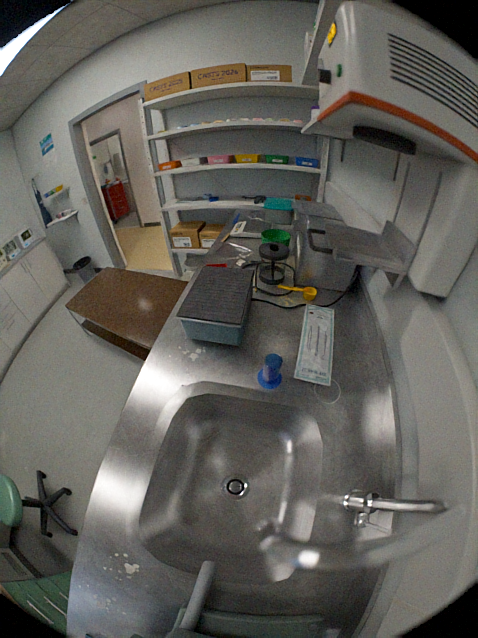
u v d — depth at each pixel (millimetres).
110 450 334
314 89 560
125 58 472
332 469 296
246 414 474
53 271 2013
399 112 74
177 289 1411
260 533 95
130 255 2787
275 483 395
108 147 3322
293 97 768
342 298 616
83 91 651
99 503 245
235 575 172
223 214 1640
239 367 473
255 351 501
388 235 290
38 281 1796
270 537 79
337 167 832
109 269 1714
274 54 498
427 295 250
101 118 1821
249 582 150
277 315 578
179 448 422
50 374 1419
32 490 658
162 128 1072
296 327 545
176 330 559
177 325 571
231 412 483
